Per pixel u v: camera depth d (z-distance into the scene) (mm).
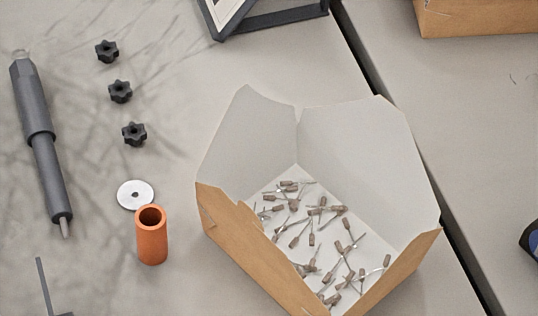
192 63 1348
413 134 1296
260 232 1041
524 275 1181
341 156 1179
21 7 1392
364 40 1389
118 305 1131
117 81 1297
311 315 1079
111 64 1340
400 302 1152
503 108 1330
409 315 1143
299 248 1187
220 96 1317
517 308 1155
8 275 1147
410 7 1431
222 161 1145
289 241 1192
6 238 1175
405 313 1144
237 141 1145
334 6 1463
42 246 1171
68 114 1287
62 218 1171
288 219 1198
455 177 1260
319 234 1199
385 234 1192
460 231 1218
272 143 1198
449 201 1238
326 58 1366
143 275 1155
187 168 1247
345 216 1216
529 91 1349
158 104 1304
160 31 1379
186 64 1346
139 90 1316
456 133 1301
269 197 1219
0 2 1395
